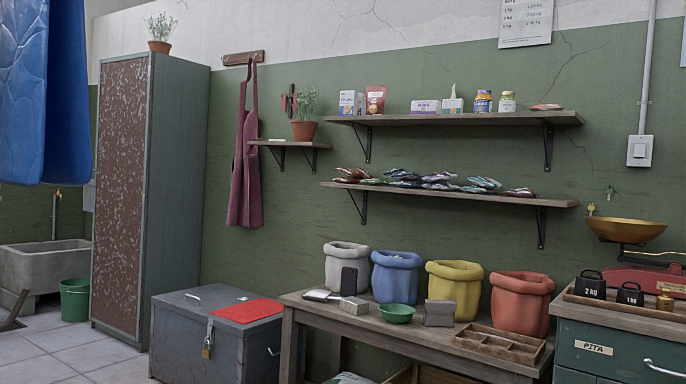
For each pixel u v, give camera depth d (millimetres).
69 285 3401
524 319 1664
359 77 2385
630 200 1693
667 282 1442
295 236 2638
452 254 2091
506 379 1498
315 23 2556
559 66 1833
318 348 2540
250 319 2194
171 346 2383
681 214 1605
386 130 2292
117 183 2940
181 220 2975
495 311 1774
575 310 1247
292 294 2089
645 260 1542
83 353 2756
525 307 1666
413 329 1715
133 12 3620
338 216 2462
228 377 2128
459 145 2072
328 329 1920
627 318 1189
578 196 1793
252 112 2753
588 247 1772
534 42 1876
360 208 2381
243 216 2831
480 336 1630
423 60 2176
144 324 2814
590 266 1768
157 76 2758
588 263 1772
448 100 1923
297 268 2629
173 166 2896
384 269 1993
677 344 1129
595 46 1760
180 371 2338
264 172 2783
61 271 3470
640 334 1174
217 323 2163
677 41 1613
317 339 2544
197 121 3018
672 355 1135
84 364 2611
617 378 1203
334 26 2479
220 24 3019
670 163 1624
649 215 1659
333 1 2484
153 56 2729
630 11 1694
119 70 2928
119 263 2925
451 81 2095
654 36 1651
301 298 2033
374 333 1790
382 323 1761
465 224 2056
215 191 3045
